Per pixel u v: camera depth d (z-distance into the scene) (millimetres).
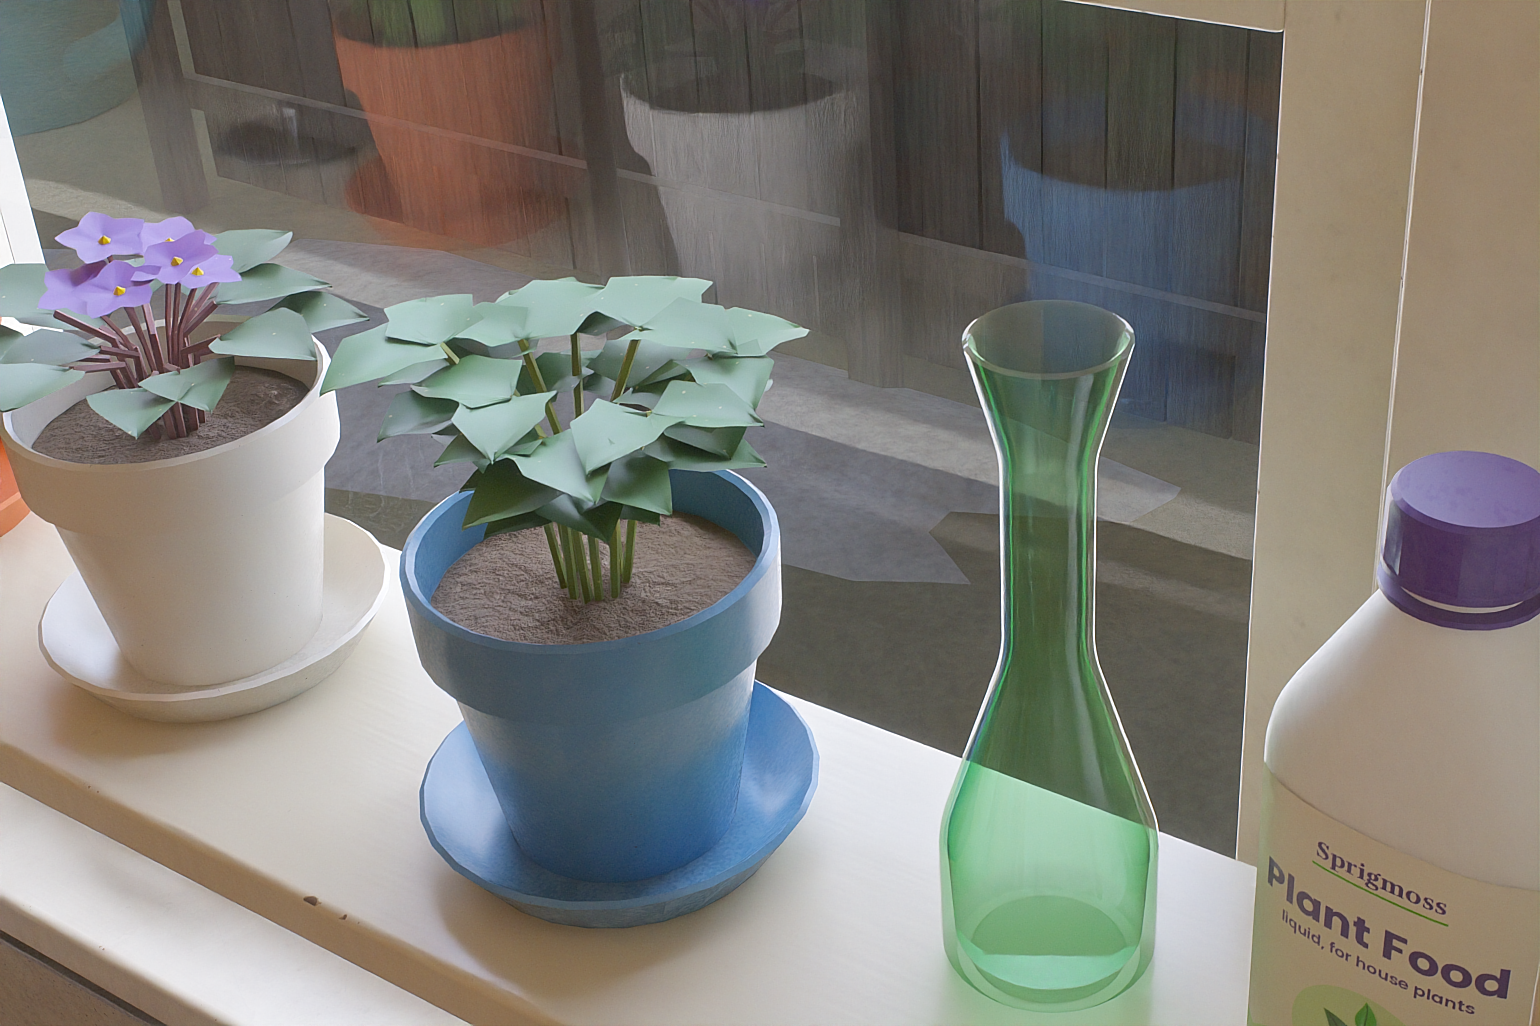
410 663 703
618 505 525
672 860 597
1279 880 476
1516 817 426
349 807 642
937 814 621
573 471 514
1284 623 635
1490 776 426
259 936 1038
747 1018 557
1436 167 476
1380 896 452
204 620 674
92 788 658
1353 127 549
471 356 552
